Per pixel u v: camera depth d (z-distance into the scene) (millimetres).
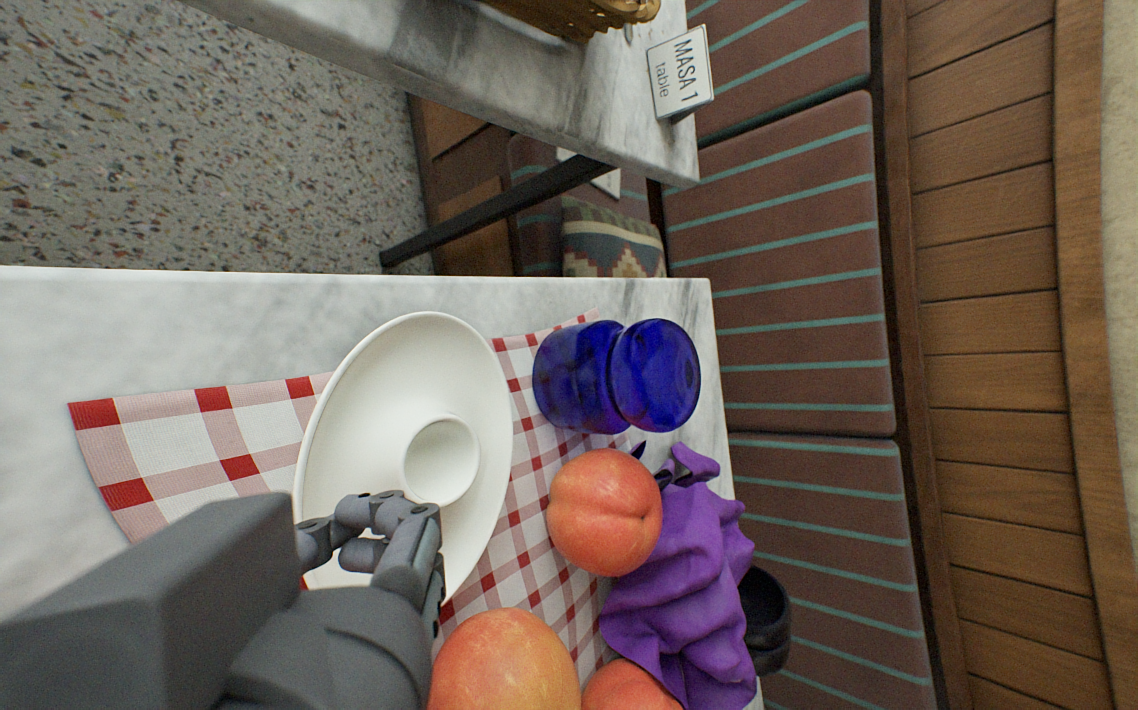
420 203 1096
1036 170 730
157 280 174
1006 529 804
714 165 945
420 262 1085
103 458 161
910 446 817
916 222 823
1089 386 715
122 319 167
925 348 836
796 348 893
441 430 233
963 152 777
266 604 72
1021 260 750
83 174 694
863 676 904
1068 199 705
